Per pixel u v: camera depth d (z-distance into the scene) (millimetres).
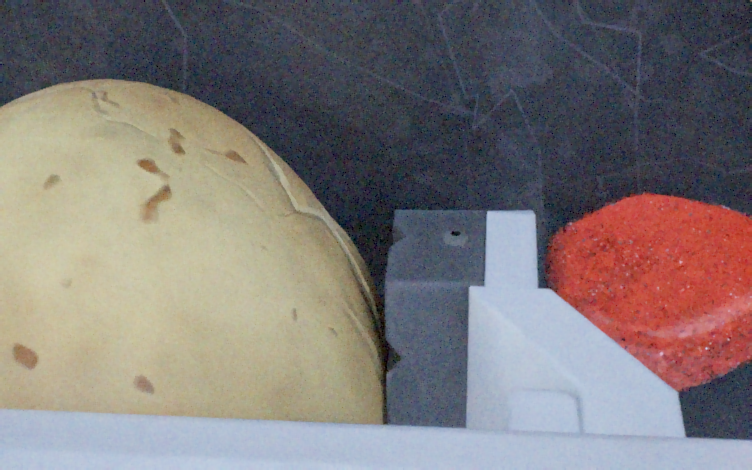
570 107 150
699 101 149
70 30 151
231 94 153
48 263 113
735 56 146
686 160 152
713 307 137
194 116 130
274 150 155
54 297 113
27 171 117
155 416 93
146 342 113
